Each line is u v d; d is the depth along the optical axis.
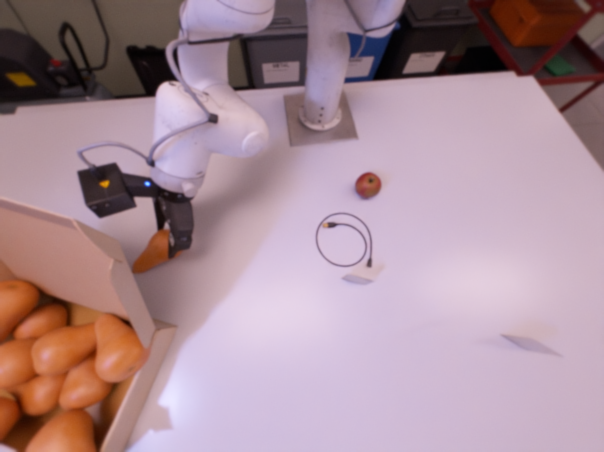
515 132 0.644
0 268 0.357
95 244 0.209
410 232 0.523
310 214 0.535
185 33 0.244
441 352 0.433
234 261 0.489
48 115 0.628
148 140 0.604
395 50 1.255
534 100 0.694
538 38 1.177
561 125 0.658
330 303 0.462
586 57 1.196
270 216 0.530
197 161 0.302
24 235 0.296
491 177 0.585
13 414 0.319
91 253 0.284
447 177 0.582
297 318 0.450
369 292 0.471
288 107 0.648
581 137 1.648
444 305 0.465
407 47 1.182
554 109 0.682
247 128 0.308
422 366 0.424
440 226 0.531
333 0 0.365
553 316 0.462
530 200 0.562
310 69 0.490
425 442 0.382
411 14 1.101
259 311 0.453
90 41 1.284
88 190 0.278
